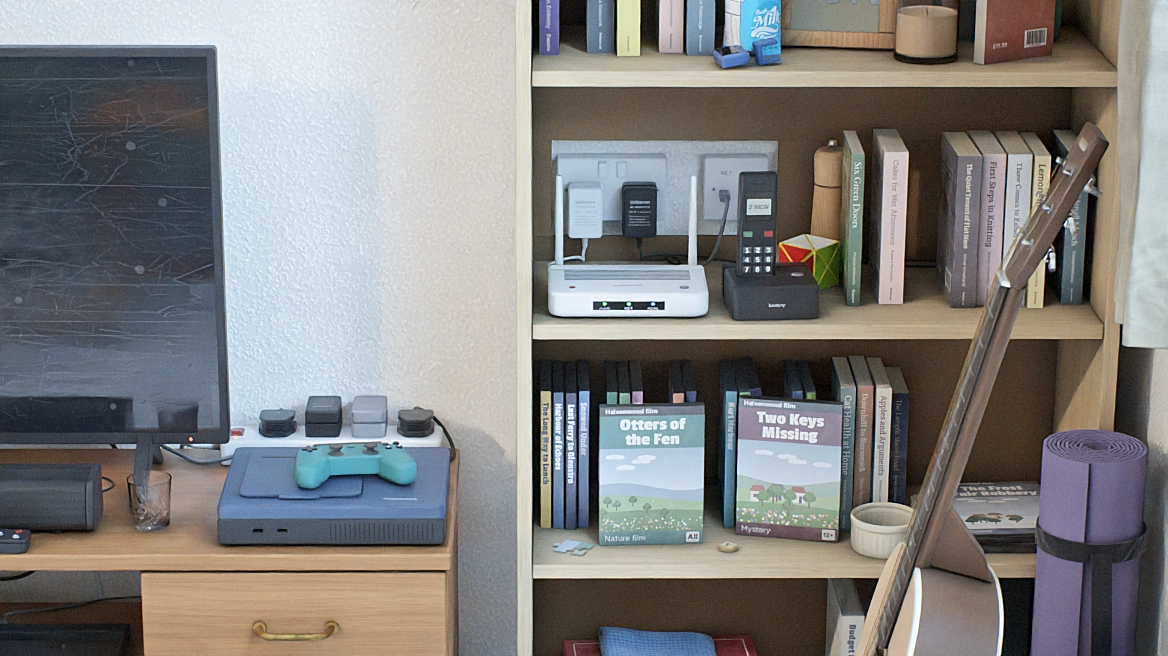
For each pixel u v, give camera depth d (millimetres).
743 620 3865
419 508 3400
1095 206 3494
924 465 3800
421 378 3782
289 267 3733
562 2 3605
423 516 3403
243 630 3426
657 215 3682
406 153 3688
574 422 3596
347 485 3452
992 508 3642
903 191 3477
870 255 3615
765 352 3749
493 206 3711
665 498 3572
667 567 3527
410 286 3743
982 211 3478
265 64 3650
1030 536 3560
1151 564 3487
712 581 3848
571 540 3605
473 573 3867
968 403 2978
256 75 3655
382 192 3703
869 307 3505
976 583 3039
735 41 3421
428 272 3737
